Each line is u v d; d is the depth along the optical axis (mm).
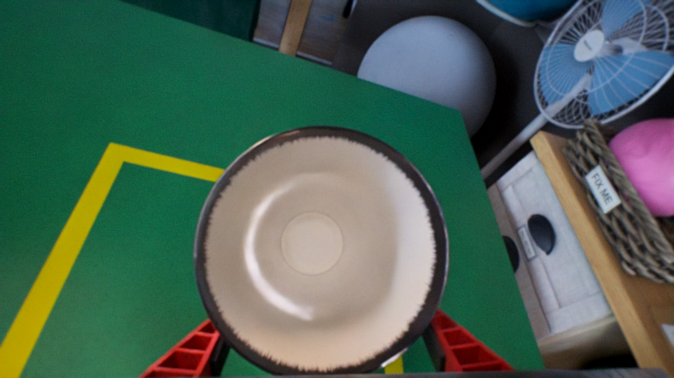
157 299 471
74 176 529
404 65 1423
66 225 484
